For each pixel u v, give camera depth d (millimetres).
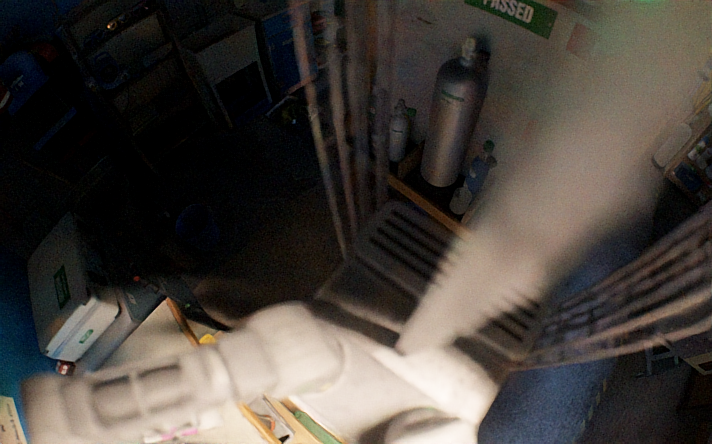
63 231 681
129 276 917
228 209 2048
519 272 105
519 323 534
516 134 78
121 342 703
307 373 332
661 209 2101
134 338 714
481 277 127
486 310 154
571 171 60
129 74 1566
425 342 324
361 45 394
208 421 402
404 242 632
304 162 2279
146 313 852
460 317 188
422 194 1353
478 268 123
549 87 57
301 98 2665
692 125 1945
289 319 375
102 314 644
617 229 1988
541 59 780
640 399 1265
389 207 677
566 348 1535
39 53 792
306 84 354
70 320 534
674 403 1176
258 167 2255
